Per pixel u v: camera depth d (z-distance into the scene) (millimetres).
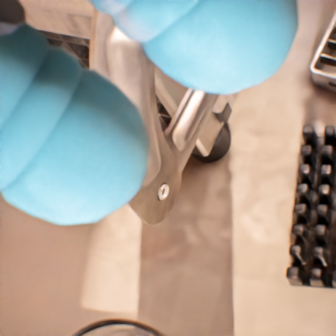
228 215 233
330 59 238
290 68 253
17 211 272
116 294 235
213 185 242
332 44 242
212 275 224
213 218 234
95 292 239
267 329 208
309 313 205
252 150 242
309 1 266
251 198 233
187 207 241
